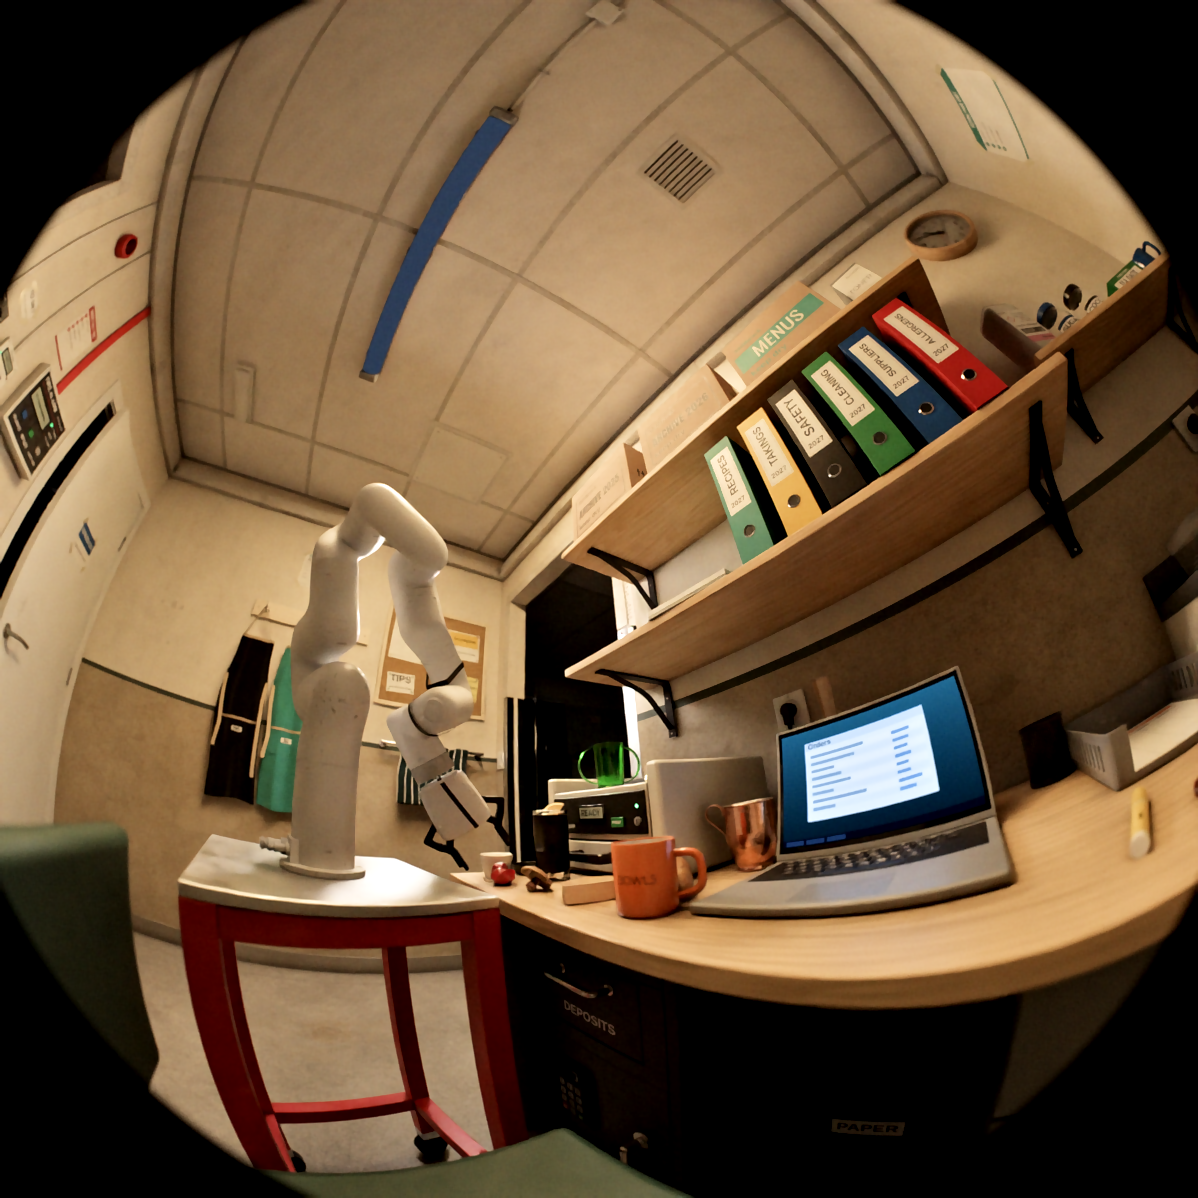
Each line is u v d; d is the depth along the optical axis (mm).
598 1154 105
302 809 370
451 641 683
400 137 553
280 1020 469
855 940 174
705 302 1242
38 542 355
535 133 640
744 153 684
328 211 711
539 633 3700
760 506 692
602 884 460
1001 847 175
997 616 485
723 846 606
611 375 1545
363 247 883
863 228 758
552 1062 425
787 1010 400
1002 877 135
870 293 512
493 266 1069
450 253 995
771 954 197
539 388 1577
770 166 711
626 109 573
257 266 774
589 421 1757
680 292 1208
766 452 693
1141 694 190
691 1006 334
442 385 1496
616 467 1171
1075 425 337
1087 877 66
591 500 1250
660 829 555
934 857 240
